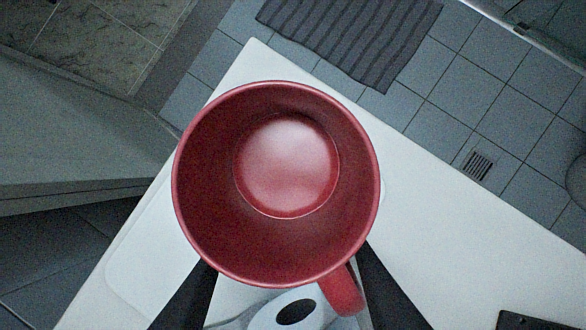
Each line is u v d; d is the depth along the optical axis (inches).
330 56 42.90
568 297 9.43
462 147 41.75
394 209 9.87
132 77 45.27
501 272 9.58
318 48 43.04
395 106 42.47
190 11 45.02
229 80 10.37
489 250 9.63
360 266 4.85
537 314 9.47
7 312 14.29
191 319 4.20
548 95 41.09
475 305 9.61
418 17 42.25
